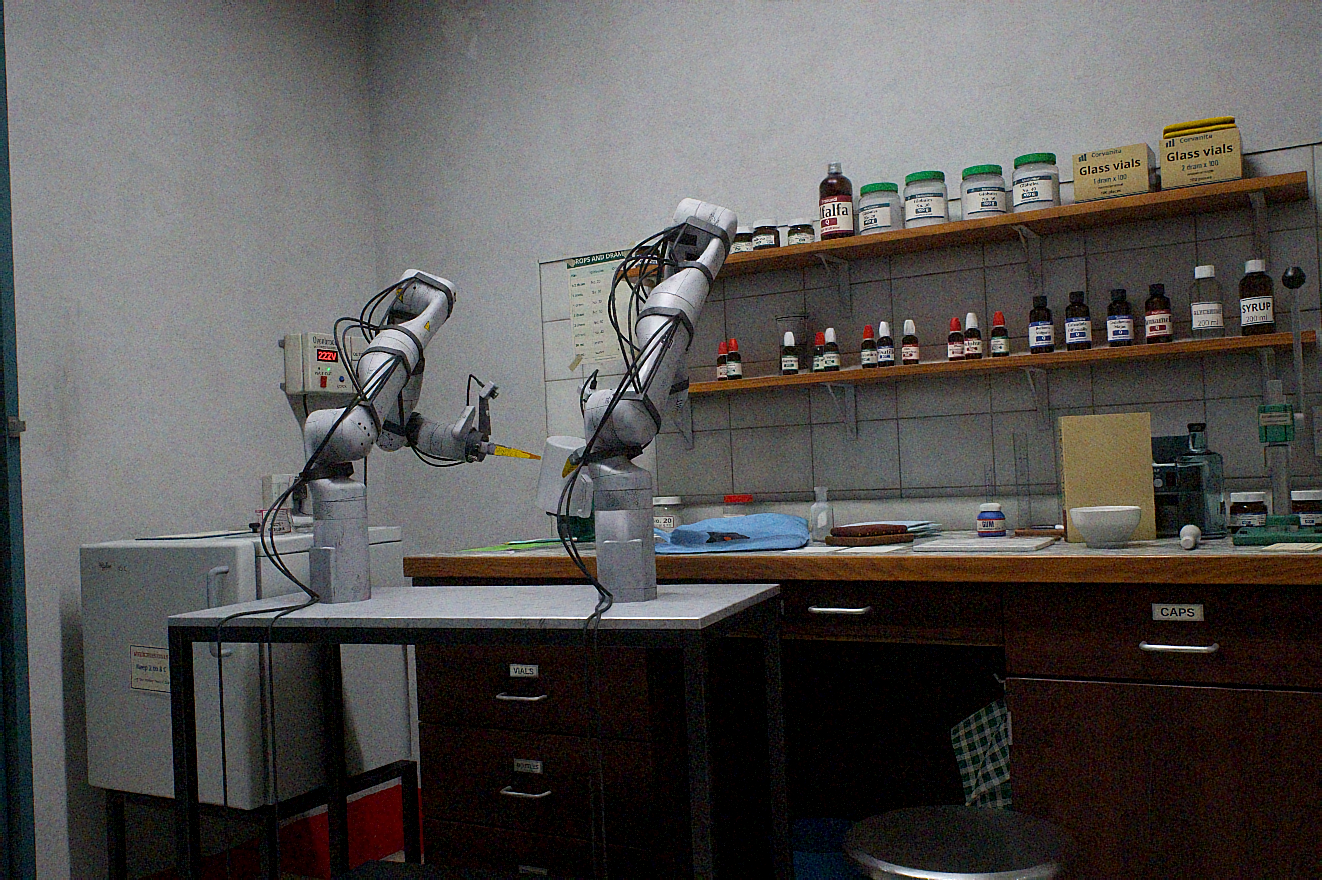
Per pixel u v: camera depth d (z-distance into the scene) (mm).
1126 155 2141
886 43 2504
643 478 1799
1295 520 1845
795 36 2608
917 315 2476
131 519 2539
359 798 3084
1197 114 2205
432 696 2393
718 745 2362
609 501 1788
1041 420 2338
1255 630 1646
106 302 2511
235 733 2117
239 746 2112
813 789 2584
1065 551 1815
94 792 2433
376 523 3188
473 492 3072
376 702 2391
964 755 1953
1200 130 2086
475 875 2040
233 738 2119
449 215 3103
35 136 2390
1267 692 1639
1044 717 1790
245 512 2806
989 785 1905
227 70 2822
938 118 2450
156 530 2591
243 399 2817
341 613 1813
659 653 2175
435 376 3132
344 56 3167
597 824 2197
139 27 2615
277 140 2948
